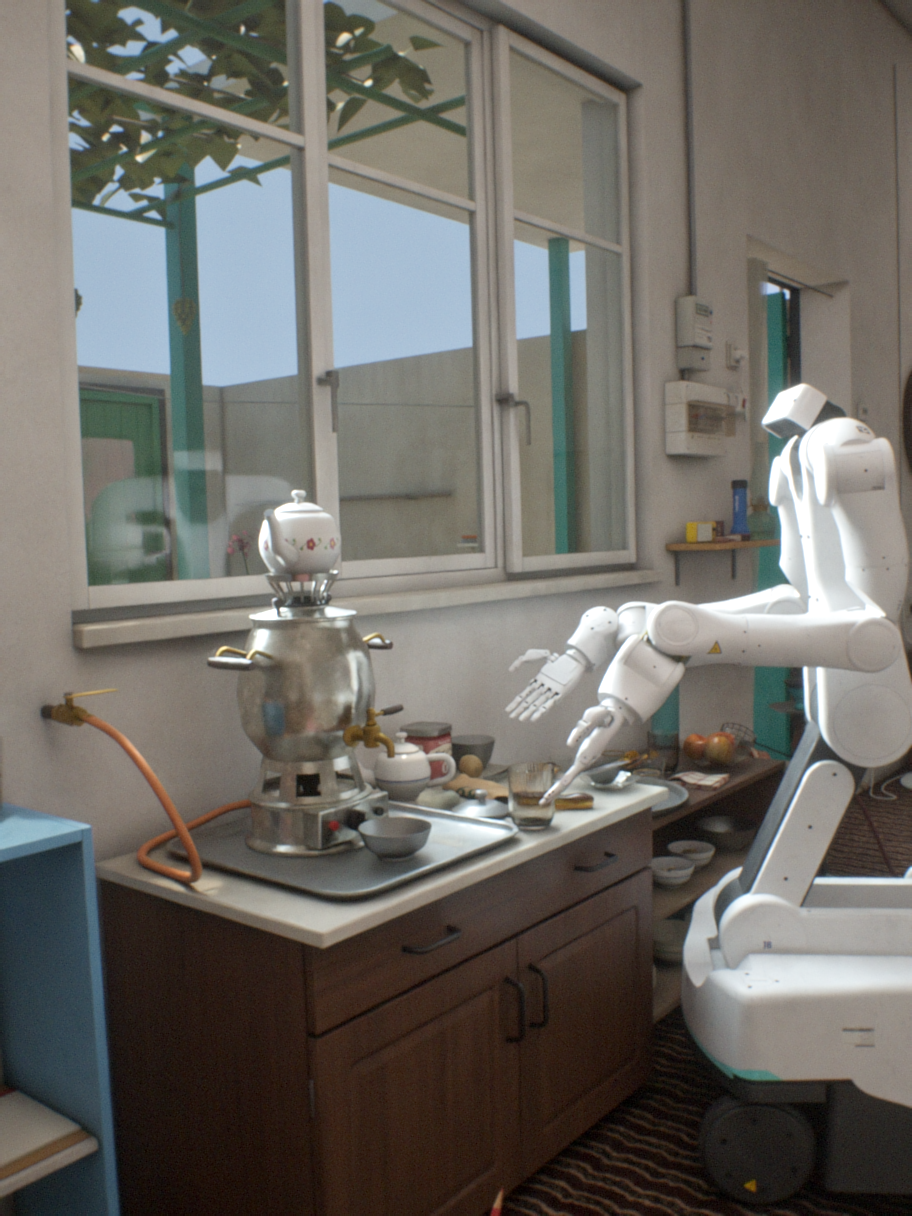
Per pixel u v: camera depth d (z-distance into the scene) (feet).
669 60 10.090
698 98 10.551
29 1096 5.037
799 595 7.061
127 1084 5.545
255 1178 4.945
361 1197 4.854
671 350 10.212
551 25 8.590
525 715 7.266
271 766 5.643
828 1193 5.878
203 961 5.055
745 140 11.389
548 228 8.873
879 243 14.733
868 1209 5.717
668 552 10.249
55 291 5.347
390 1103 4.981
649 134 9.822
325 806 5.531
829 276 13.562
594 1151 6.388
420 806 6.442
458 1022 5.357
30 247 5.236
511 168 8.446
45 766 5.373
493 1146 5.620
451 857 5.280
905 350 15.679
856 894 6.581
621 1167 6.213
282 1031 4.741
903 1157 5.538
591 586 9.035
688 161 10.340
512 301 8.494
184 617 5.920
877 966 5.872
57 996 4.798
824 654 5.491
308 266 6.844
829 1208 5.744
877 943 6.051
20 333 5.211
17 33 5.138
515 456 8.571
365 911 4.723
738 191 11.274
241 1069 4.943
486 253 8.420
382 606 7.091
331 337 7.167
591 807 6.350
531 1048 5.851
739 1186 5.760
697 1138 5.897
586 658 7.417
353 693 5.555
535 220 8.726
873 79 14.493
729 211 11.116
